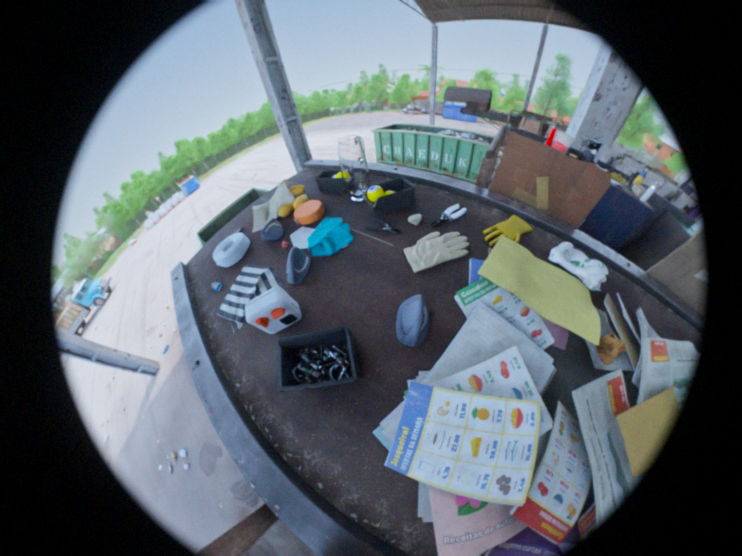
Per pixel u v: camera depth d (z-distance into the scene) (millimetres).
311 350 362
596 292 348
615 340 161
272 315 339
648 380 120
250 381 334
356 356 342
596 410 152
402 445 191
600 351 190
